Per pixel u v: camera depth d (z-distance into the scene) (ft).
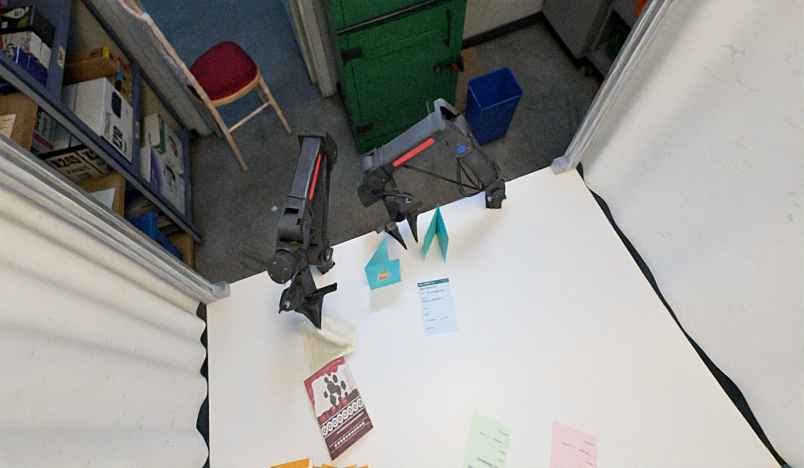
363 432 2.921
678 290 3.095
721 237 2.668
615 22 7.424
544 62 8.319
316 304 2.802
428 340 3.253
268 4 10.099
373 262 3.201
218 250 6.902
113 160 5.089
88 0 5.720
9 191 2.041
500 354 3.154
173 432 2.765
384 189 3.157
